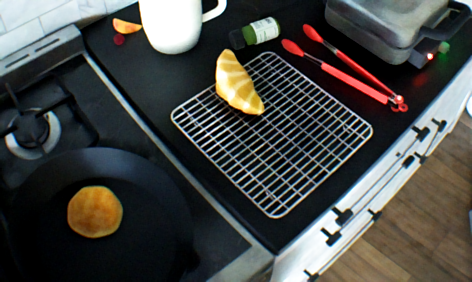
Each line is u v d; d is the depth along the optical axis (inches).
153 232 22.28
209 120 30.35
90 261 20.18
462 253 54.43
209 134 28.74
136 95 31.59
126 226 22.35
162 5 31.60
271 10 39.57
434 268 52.92
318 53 36.02
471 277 50.94
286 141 29.34
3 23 30.62
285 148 28.89
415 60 34.27
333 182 26.96
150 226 22.56
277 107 31.58
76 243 20.92
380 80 33.98
